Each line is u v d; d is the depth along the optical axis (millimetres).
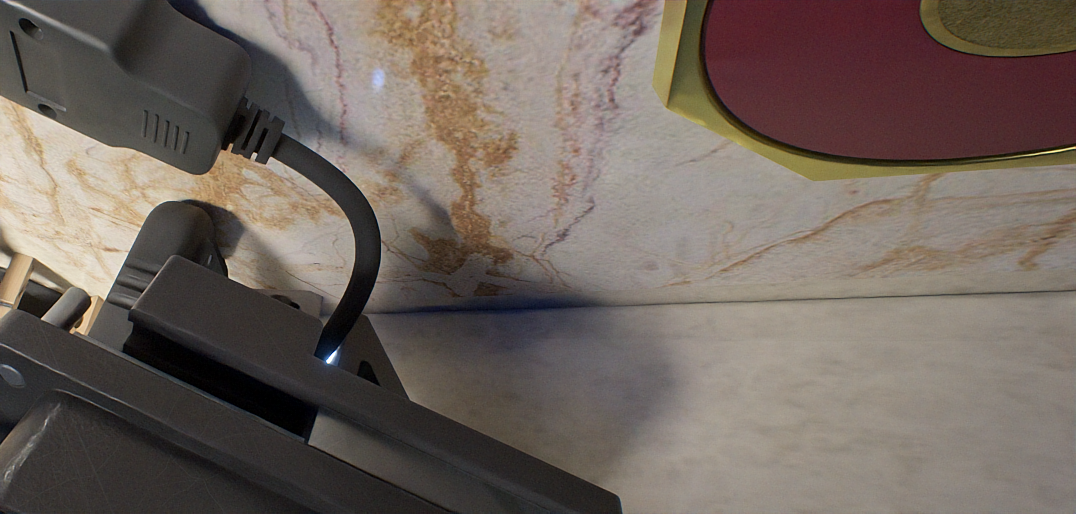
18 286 277
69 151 187
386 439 92
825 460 151
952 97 96
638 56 111
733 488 158
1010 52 87
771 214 141
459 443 92
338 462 84
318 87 137
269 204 189
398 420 92
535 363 202
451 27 114
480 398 207
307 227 197
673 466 167
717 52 98
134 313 96
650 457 171
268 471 80
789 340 166
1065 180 114
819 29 91
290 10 119
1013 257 136
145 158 181
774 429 159
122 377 85
